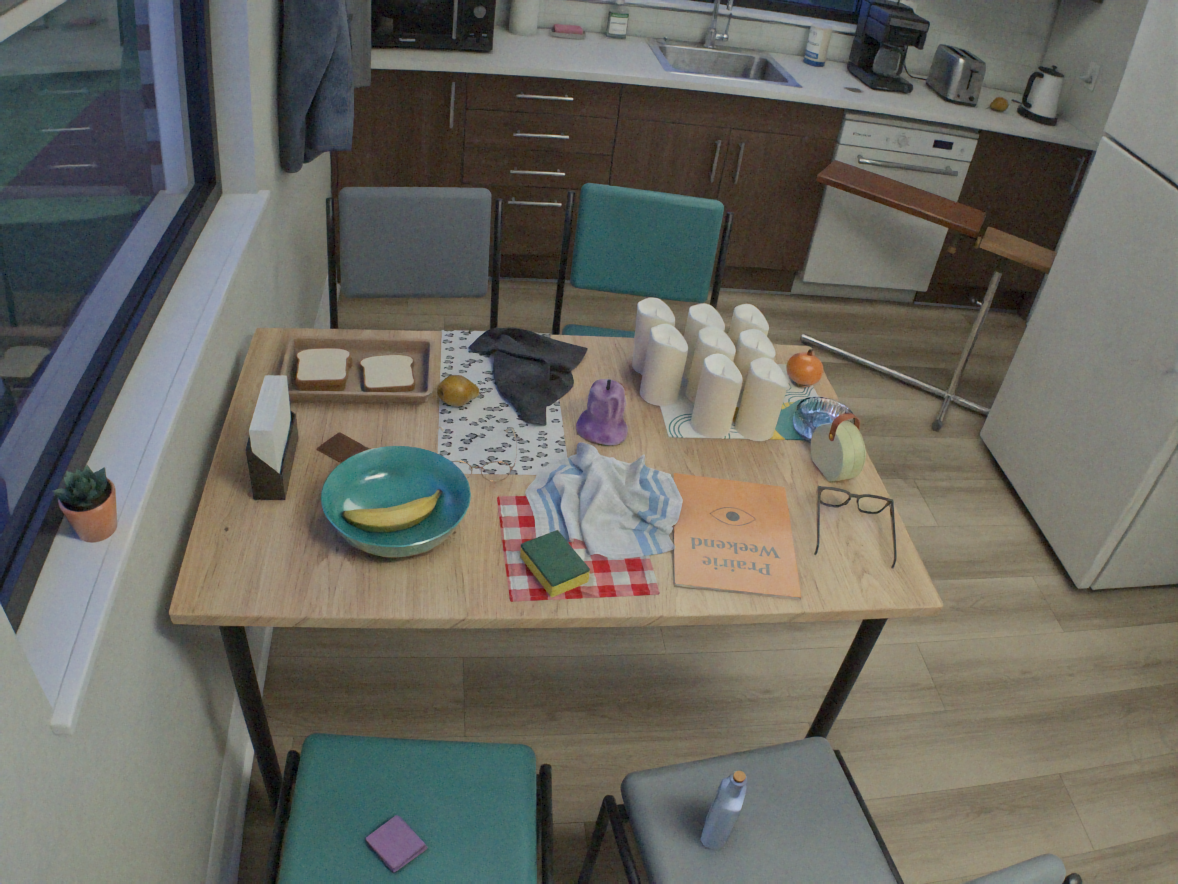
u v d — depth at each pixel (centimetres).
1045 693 229.0
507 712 207.9
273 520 144.9
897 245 367.2
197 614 127.9
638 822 142.2
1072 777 207.8
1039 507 277.0
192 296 162.0
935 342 371.2
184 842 141.1
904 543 159.2
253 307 202.4
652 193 238.0
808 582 148.9
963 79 339.6
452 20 300.5
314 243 291.8
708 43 353.4
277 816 137.3
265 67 196.2
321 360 176.0
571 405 179.3
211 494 147.6
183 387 140.5
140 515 118.8
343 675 209.7
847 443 165.3
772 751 154.7
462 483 148.6
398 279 233.1
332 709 201.9
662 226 241.4
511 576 142.1
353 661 213.3
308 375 171.7
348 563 139.9
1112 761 212.4
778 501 163.2
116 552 111.8
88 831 99.5
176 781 139.4
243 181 196.7
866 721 217.0
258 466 143.6
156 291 154.2
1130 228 232.3
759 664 227.9
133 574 122.8
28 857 81.8
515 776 145.1
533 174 331.4
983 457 310.7
